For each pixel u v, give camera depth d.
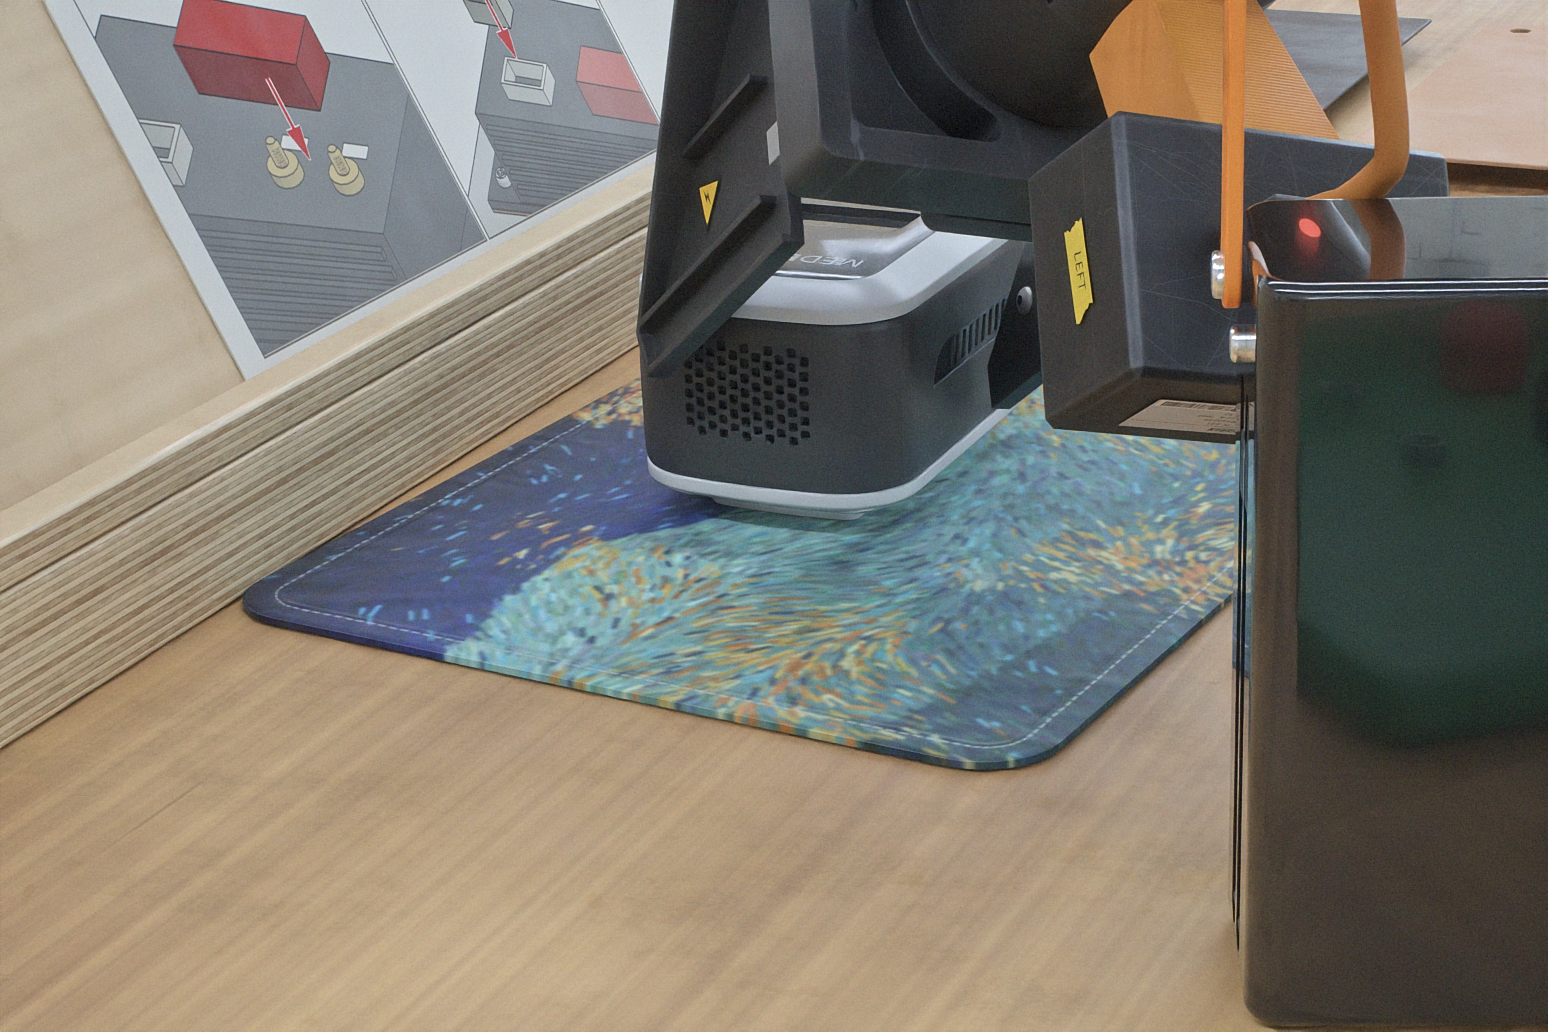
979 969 0.530
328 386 0.711
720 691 0.632
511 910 0.555
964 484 0.736
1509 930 0.498
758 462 0.702
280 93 0.765
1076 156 0.547
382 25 0.808
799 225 0.635
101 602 0.645
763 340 0.691
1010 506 0.722
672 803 0.592
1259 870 0.499
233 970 0.538
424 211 0.795
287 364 0.711
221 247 0.729
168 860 0.576
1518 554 0.477
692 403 0.704
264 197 0.747
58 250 0.687
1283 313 0.467
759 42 0.654
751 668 0.642
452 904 0.557
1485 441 0.471
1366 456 0.473
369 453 0.730
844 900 0.554
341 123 0.780
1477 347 0.466
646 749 0.614
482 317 0.771
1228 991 0.521
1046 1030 0.511
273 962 0.540
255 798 0.599
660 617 0.668
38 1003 0.529
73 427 0.673
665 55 0.912
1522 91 1.034
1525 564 0.477
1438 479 0.473
